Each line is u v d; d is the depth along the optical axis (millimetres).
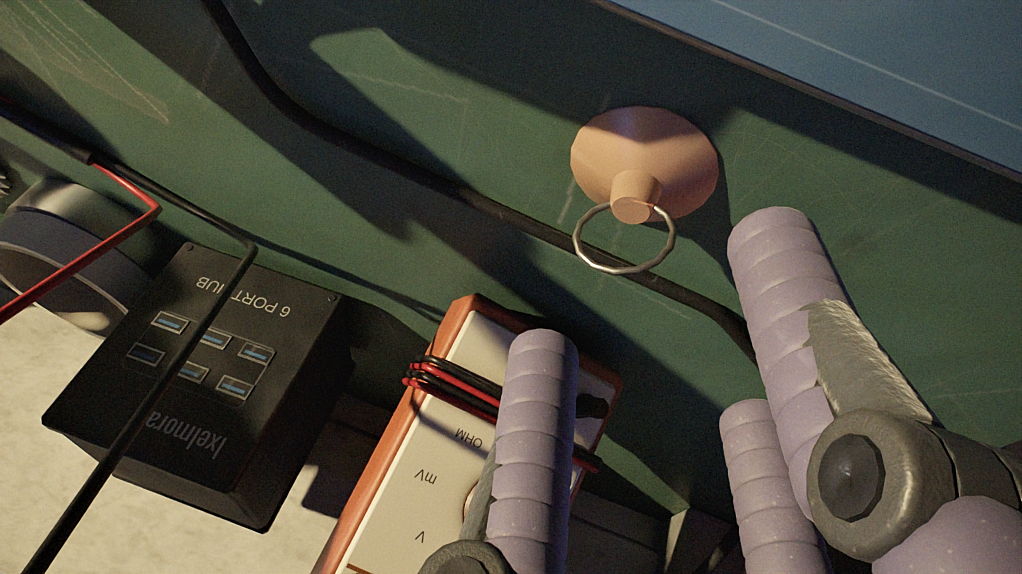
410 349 333
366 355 357
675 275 222
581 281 241
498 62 175
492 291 266
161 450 243
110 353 263
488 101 187
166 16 201
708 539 368
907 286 192
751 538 109
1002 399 219
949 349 208
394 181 230
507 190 215
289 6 183
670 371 271
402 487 226
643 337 257
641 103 171
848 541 56
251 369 267
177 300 281
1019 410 221
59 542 114
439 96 192
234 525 351
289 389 265
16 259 328
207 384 261
